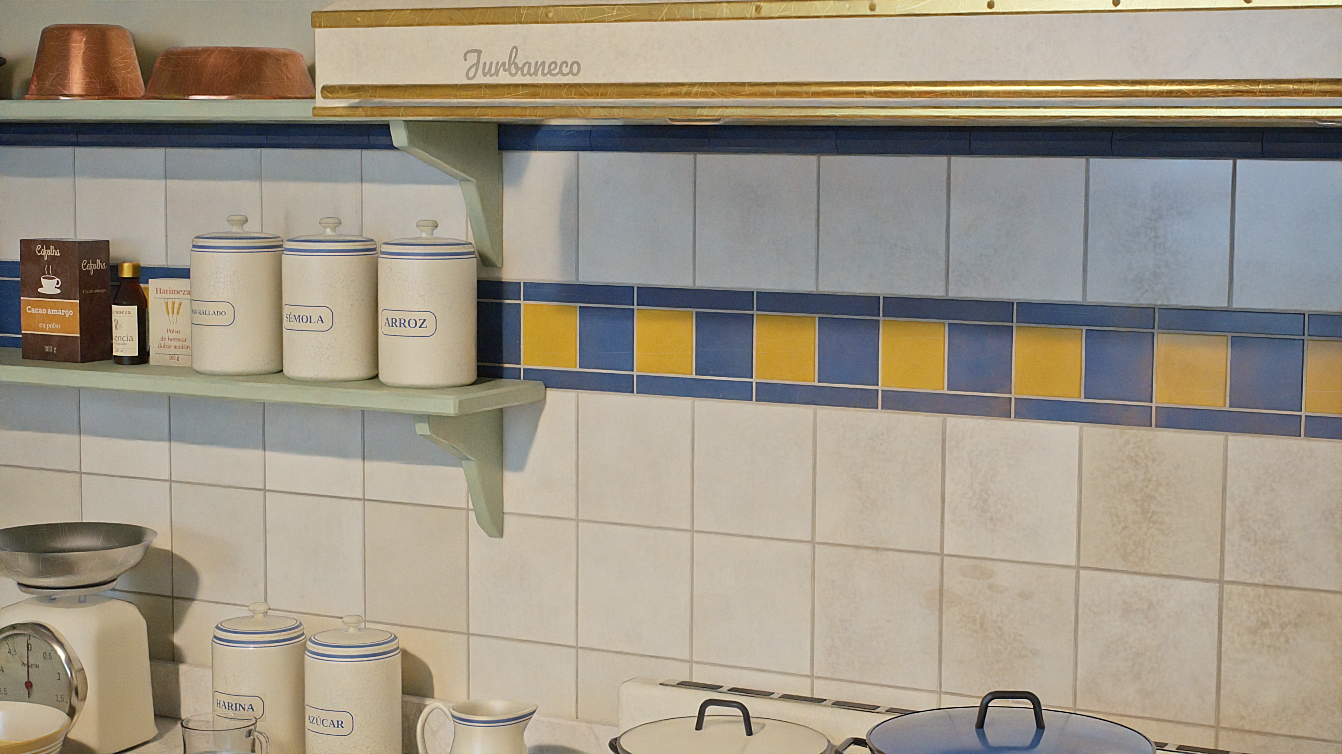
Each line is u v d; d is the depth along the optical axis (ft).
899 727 6.946
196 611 9.711
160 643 9.818
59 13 9.802
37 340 9.478
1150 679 7.801
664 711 8.357
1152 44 5.745
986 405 7.988
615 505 8.716
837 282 8.210
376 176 9.090
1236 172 7.520
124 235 9.713
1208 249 7.580
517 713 8.160
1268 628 7.598
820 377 8.273
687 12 6.327
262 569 9.527
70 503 9.985
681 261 8.493
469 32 6.670
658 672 8.692
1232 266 7.555
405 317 8.483
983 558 8.050
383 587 9.250
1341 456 7.439
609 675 8.794
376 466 9.214
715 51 6.308
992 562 8.029
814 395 8.290
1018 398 7.934
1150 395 7.714
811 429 8.307
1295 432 7.500
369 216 9.122
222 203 9.457
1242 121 7.421
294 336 8.731
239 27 9.367
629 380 8.640
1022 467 7.947
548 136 8.676
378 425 9.192
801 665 8.410
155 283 9.253
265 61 8.673
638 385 8.623
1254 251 7.511
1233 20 5.647
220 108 8.469
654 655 8.694
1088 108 5.826
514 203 8.806
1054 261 7.829
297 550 9.435
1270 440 7.540
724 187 8.384
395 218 9.066
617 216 8.601
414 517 9.149
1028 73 5.901
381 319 8.570
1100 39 5.805
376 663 8.709
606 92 6.304
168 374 8.959
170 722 9.642
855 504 8.253
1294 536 7.532
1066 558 7.902
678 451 8.569
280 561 9.481
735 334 8.416
